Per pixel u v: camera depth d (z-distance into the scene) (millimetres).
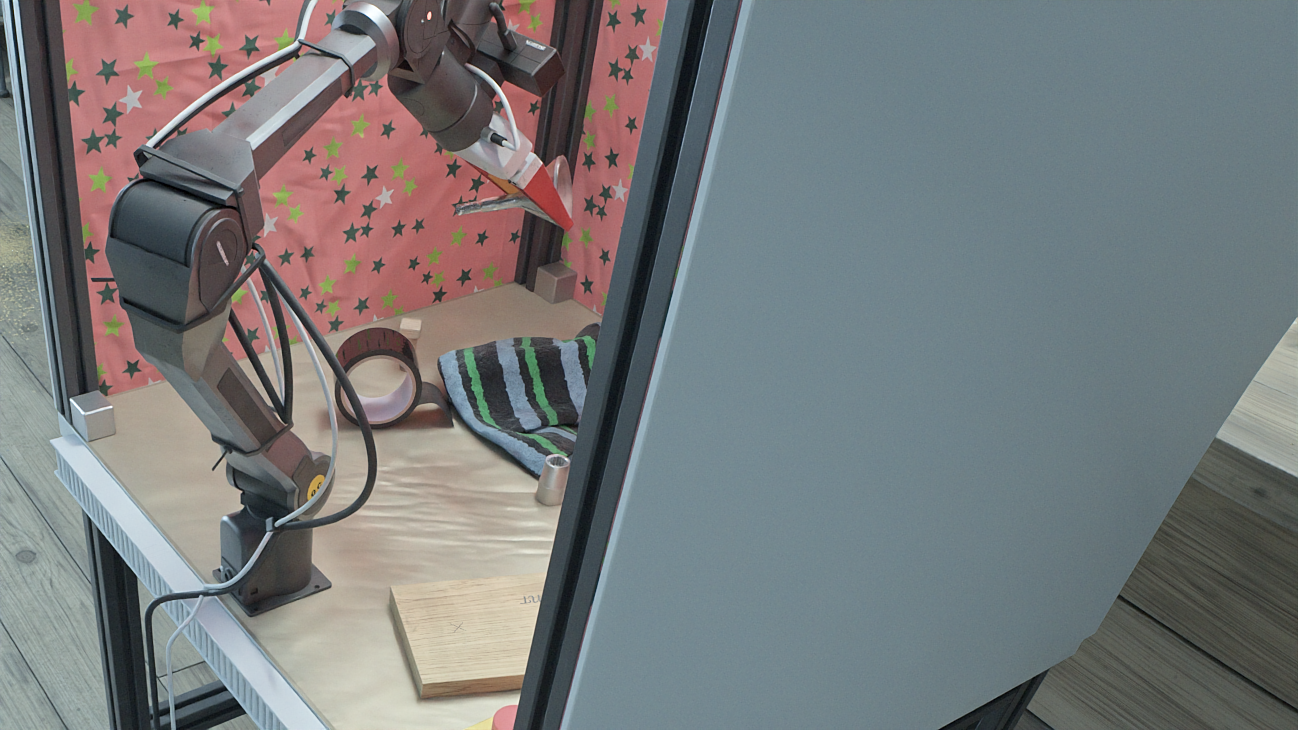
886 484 767
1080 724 1391
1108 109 637
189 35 1235
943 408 744
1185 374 904
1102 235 715
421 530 1276
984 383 752
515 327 1581
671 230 547
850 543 791
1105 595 1121
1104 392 850
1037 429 830
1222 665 1230
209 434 1397
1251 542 1164
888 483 767
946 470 797
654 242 570
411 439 1396
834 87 522
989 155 609
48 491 2575
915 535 833
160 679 2179
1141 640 1293
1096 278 743
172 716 1235
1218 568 1198
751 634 800
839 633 868
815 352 638
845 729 989
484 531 1276
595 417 633
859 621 873
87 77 1209
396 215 1504
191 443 1384
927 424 746
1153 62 631
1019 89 588
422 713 1085
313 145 1385
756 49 486
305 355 1525
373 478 971
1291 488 1077
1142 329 820
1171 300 815
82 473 1344
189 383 938
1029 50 573
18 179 3695
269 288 910
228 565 1172
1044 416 824
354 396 920
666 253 555
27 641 2244
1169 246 766
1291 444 1105
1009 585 979
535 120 1522
